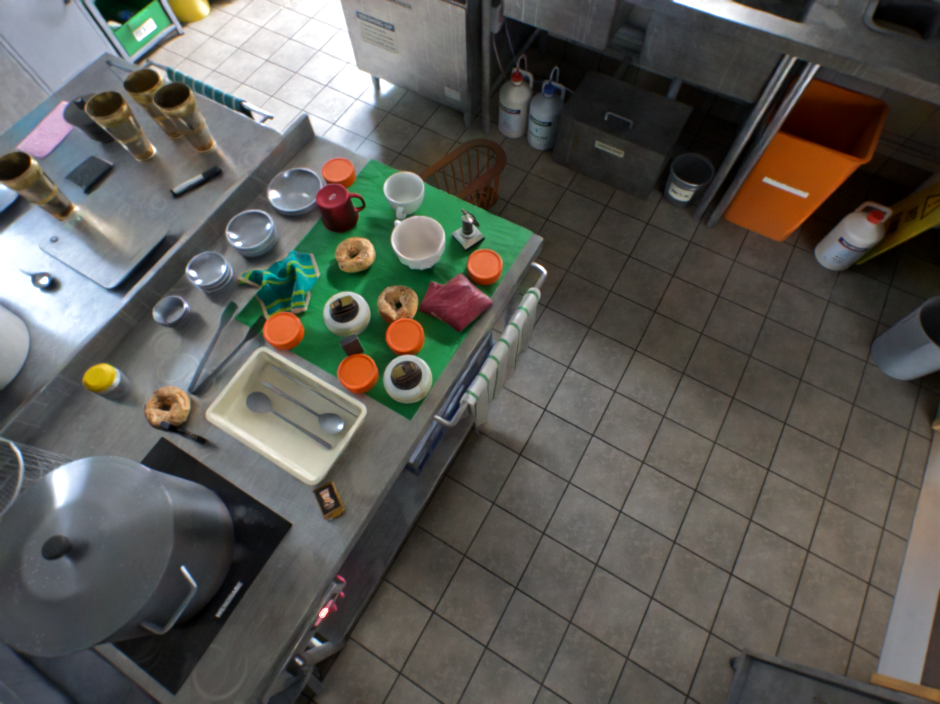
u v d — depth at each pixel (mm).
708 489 1790
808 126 2023
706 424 1882
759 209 2102
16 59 2227
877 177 2324
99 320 1138
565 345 2021
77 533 719
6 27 2148
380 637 1627
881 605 1635
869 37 1456
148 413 1020
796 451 1836
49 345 1116
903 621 1614
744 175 1932
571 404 1923
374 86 2587
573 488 1800
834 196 2286
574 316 2072
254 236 1194
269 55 2733
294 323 1092
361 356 1058
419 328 1081
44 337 1124
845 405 1901
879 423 1871
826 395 1918
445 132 2487
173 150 1336
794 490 1783
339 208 1153
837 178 1819
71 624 685
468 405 1172
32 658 920
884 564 1683
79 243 1186
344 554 945
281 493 979
